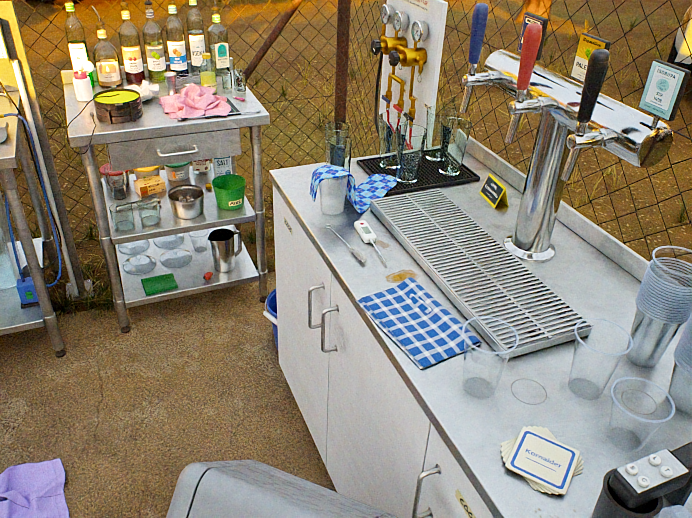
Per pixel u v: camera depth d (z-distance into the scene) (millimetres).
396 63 1830
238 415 2166
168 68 2515
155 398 2218
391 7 1967
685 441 1006
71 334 2486
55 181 2404
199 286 2522
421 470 1150
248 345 2469
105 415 2145
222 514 949
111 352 2407
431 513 1138
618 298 1326
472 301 1254
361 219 1568
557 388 1095
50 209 2418
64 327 2520
